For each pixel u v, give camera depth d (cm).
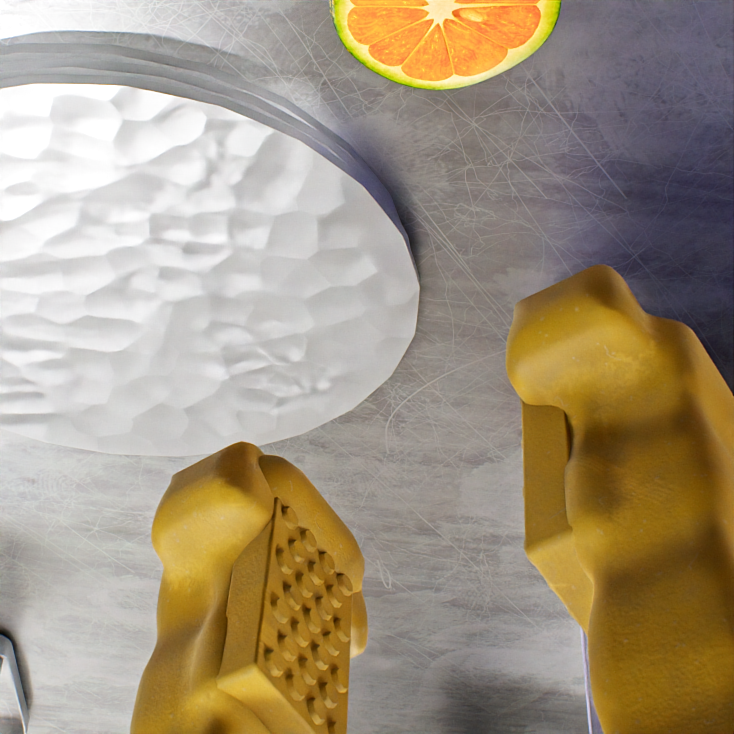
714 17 37.3
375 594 66.0
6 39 39.4
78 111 39.8
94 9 38.3
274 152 40.7
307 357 48.8
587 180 42.6
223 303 46.6
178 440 53.7
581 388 15.3
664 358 15.1
